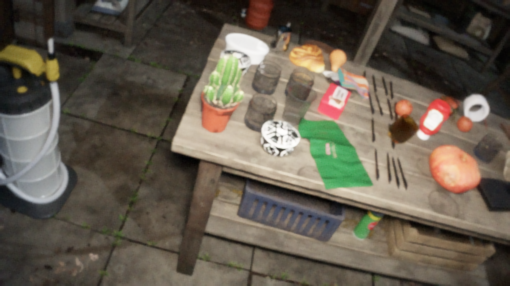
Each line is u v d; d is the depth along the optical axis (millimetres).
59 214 1681
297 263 1851
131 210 1804
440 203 1206
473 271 1770
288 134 1112
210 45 2959
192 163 2107
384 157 1286
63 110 2099
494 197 1255
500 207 1246
